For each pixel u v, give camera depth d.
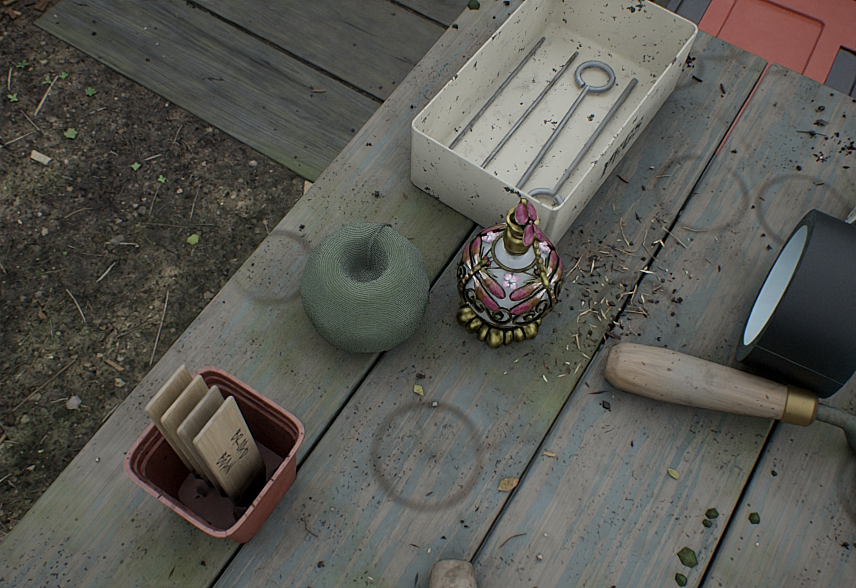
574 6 0.628
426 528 0.470
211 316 0.529
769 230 0.570
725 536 0.475
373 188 0.578
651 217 0.573
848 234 0.458
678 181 0.587
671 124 0.611
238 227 1.478
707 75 0.635
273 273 0.545
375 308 0.467
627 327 0.533
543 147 0.588
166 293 1.416
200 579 0.454
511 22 0.579
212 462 0.385
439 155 0.531
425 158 0.543
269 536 0.466
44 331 1.379
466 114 0.603
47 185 1.510
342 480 0.482
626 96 0.613
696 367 0.484
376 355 0.521
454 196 0.556
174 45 1.678
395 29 1.713
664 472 0.489
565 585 0.458
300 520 0.471
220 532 0.401
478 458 0.490
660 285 0.546
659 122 0.612
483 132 0.601
